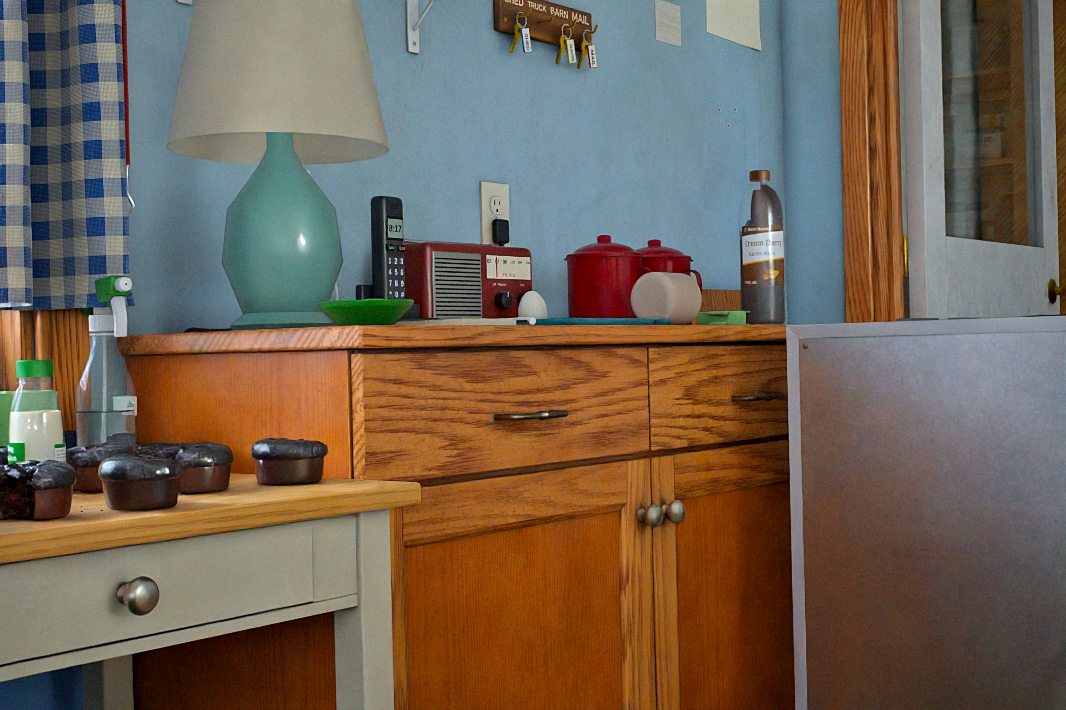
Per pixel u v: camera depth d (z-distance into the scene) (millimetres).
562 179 2575
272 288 1749
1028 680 1906
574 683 1883
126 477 1241
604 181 2676
